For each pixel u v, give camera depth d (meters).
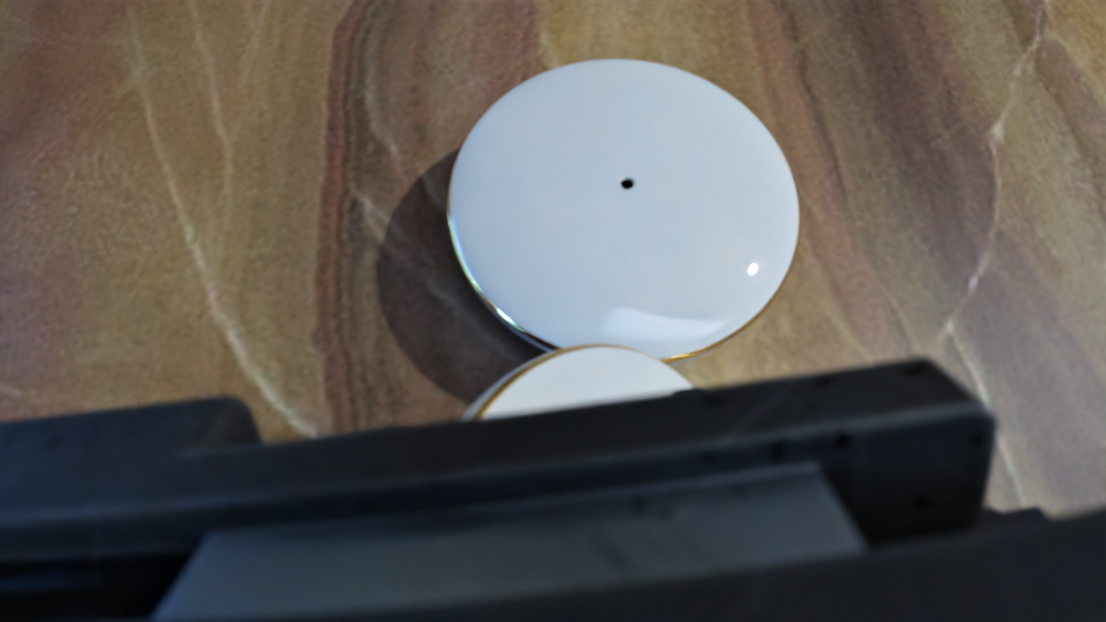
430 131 0.172
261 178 0.166
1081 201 0.164
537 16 0.187
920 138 0.171
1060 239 0.160
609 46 0.183
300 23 0.186
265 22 0.187
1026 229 0.161
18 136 0.173
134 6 0.191
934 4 0.190
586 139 0.135
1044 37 0.186
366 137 0.171
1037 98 0.177
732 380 0.146
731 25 0.186
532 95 0.143
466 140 0.141
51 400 0.144
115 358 0.148
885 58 0.182
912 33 0.186
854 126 0.173
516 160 0.135
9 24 0.189
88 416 0.056
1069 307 0.153
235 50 0.183
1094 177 0.167
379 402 0.144
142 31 0.187
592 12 0.187
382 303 0.153
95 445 0.050
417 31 0.185
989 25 0.188
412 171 0.167
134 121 0.174
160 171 0.167
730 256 0.127
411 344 0.149
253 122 0.173
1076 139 0.172
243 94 0.177
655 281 0.125
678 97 0.142
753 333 0.150
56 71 0.181
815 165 0.168
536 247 0.127
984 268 0.157
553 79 0.145
